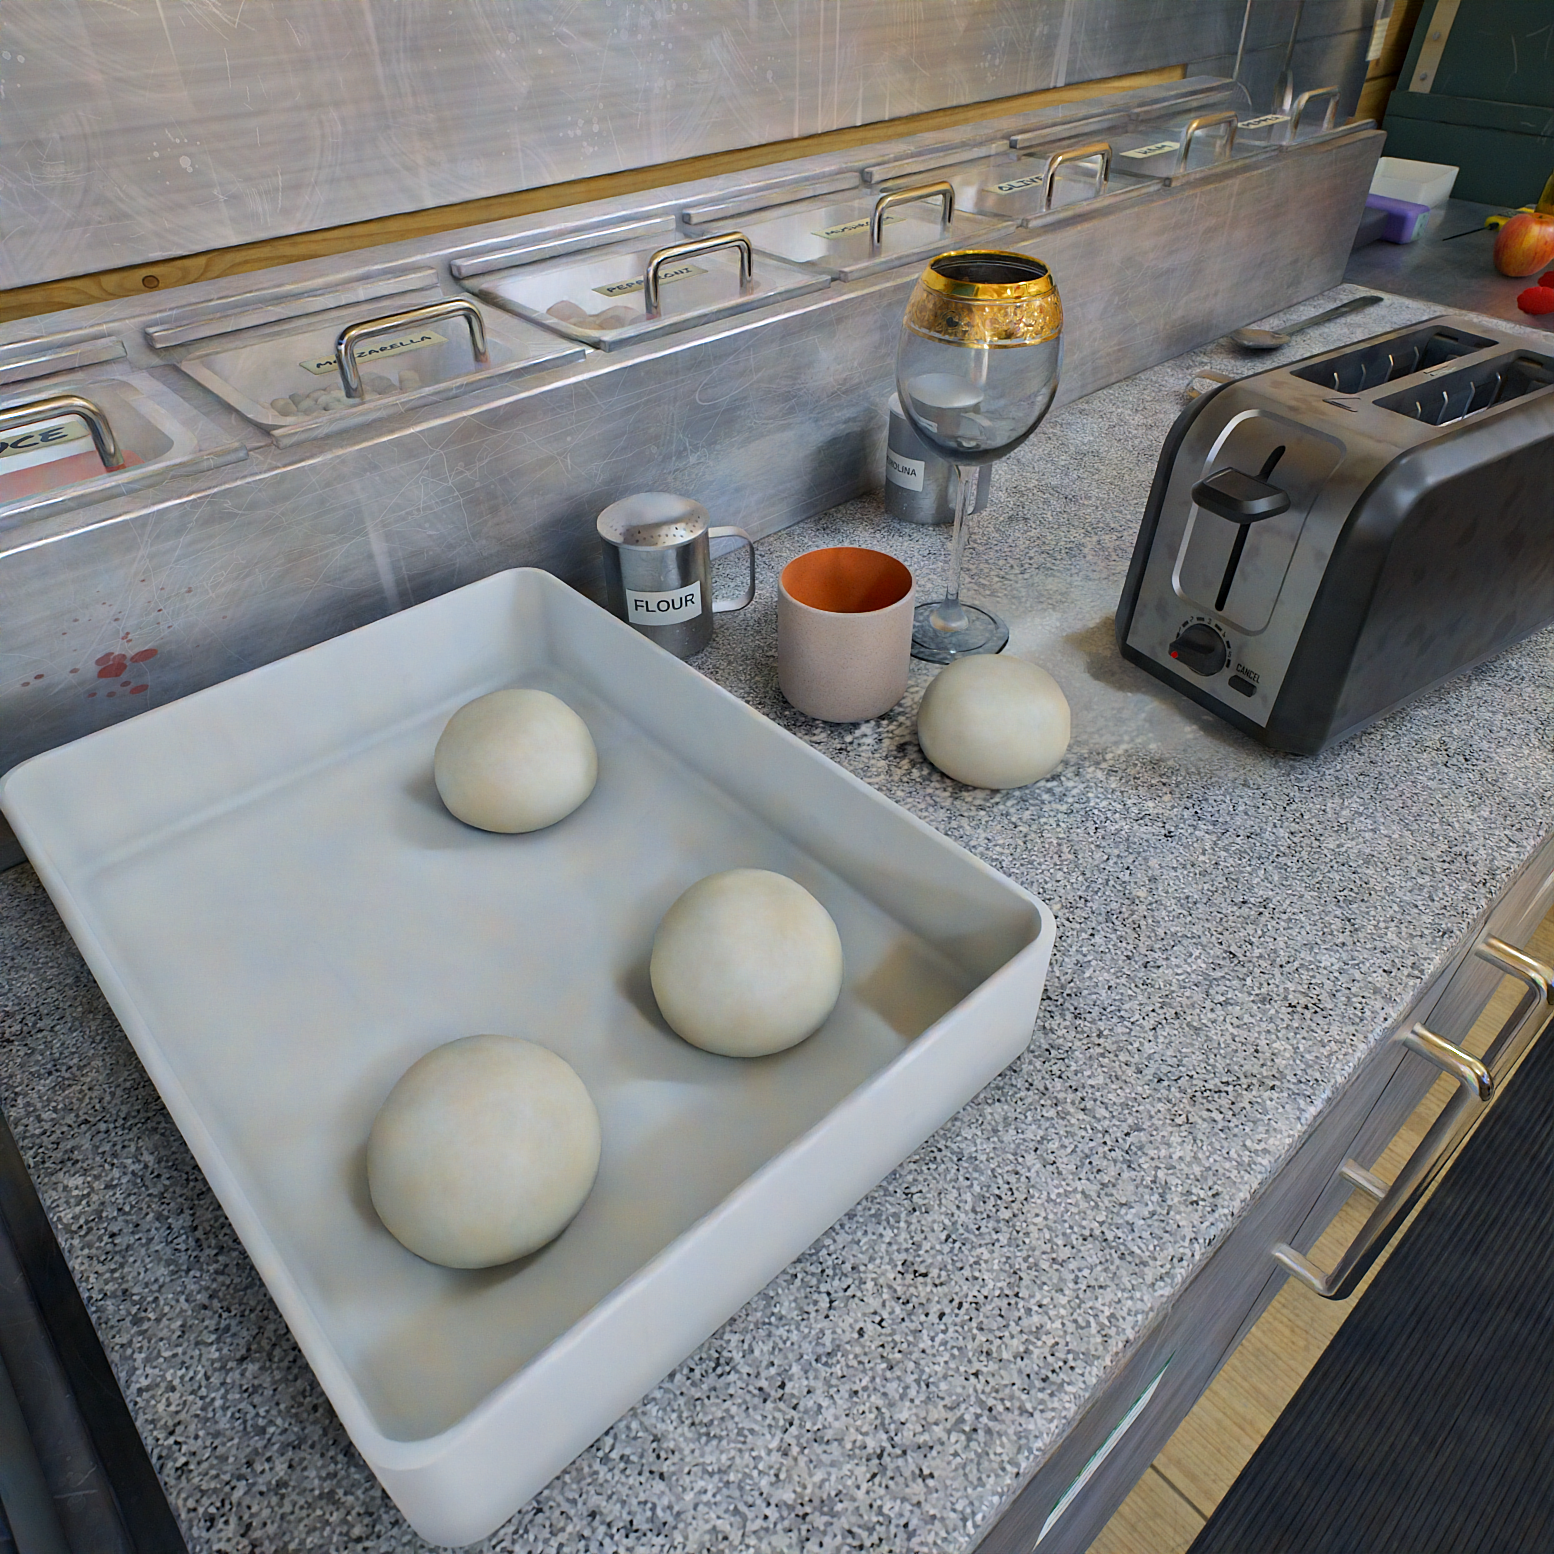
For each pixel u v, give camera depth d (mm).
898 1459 359
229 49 685
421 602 662
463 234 795
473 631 654
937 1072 413
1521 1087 1500
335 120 743
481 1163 381
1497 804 602
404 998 498
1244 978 511
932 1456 360
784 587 649
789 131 995
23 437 563
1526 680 691
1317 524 546
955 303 568
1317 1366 1229
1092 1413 415
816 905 478
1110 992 505
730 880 478
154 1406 373
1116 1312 395
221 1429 367
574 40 826
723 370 735
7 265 661
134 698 573
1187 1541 1103
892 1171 437
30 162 646
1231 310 1165
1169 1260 409
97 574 532
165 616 563
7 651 521
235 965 514
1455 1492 1132
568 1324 388
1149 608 653
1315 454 551
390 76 753
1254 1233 535
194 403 633
